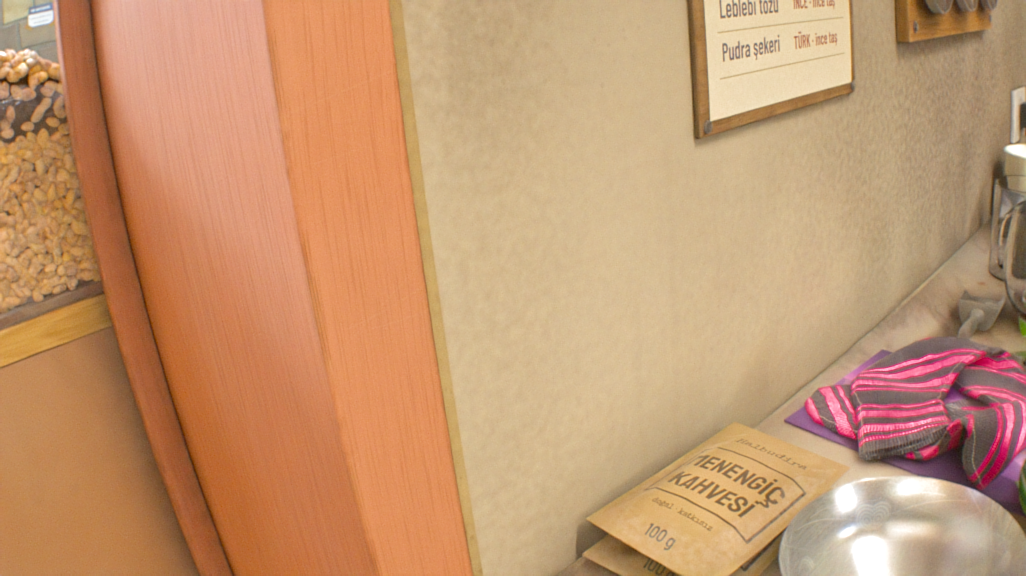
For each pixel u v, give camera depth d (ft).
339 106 1.048
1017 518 1.446
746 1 1.628
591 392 1.541
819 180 2.031
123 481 2.083
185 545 2.254
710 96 1.594
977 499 1.319
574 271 1.443
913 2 2.210
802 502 1.520
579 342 1.489
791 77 1.805
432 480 1.286
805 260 2.054
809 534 1.393
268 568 1.848
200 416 1.854
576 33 1.337
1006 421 1.595
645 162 1.522
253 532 1.829
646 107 1.495
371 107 1.082
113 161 1.851
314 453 1.268
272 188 1.073
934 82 2.560
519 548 1.487
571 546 1.598
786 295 2.014
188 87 1.242
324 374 1.124
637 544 1.469
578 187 1.409
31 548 1.864
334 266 1.090
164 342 1.927
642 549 1.453
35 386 1.858
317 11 0.996
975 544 1.299
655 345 1.655
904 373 2.061
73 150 1.802
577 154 1.392
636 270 1.564
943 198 2.806
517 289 1.355
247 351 1.377
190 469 2.139
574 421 1.523
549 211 1.372
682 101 1.568
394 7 1.085
